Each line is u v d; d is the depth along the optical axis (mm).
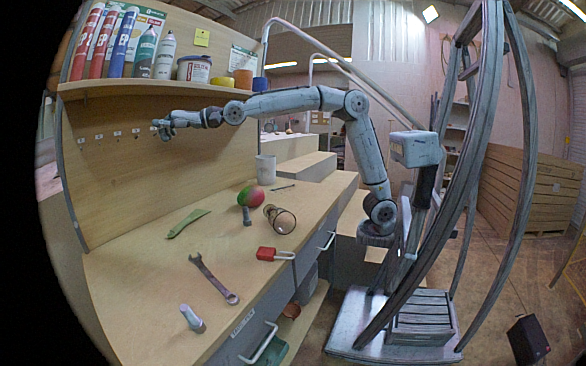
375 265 1131
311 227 585
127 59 235
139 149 369
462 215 2550
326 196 853
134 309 117
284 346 552
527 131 330
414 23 2565
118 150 285
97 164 205
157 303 170
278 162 1354
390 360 558
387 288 502
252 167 1009
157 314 147
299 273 538
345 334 738
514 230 385
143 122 370
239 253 408
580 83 1255
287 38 3522
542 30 1543
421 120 2921
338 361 656
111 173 261
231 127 810
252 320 289
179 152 543
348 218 1360
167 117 344
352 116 599
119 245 239
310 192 887
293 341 642
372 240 718
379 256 1191
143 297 159
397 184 3240
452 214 417
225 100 739
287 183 989
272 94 487
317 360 653
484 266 1374
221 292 266
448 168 2949
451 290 890
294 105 515
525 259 1283
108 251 189
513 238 383
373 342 682
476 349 563
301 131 7067
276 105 490
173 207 521
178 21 366
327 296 1153
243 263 376
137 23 207
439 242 434
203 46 530
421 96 2838
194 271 301
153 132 418
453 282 881
